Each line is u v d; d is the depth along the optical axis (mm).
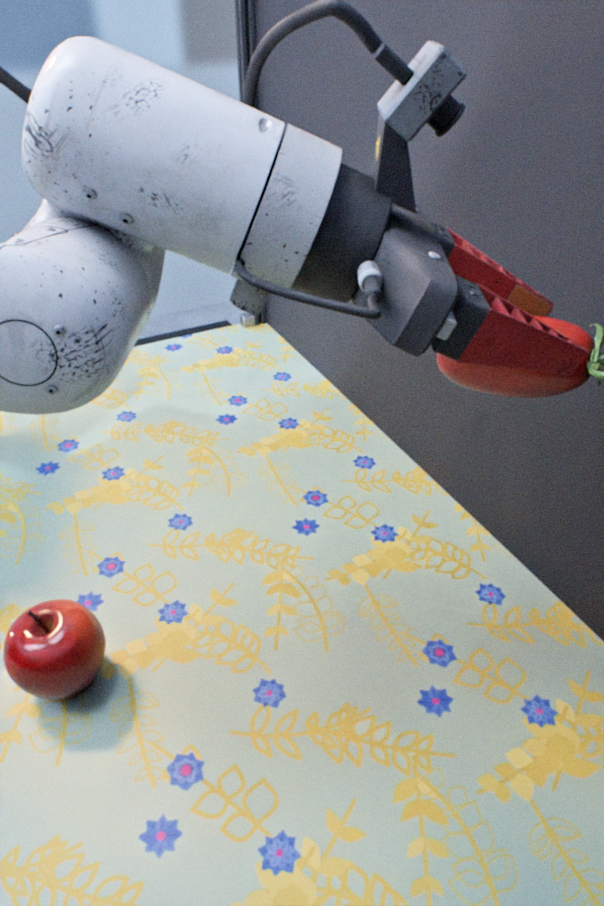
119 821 424
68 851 408
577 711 487
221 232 279
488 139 498
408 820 424
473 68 490
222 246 285
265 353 959
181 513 673
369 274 281
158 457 752
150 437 785
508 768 452
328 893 389
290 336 968
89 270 261
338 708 492
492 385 355
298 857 406
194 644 540
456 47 499
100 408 839
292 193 272
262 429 798
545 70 432
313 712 489
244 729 478
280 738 472
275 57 768
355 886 392
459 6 484
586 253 446
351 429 796
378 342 740
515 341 297
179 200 269
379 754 462
